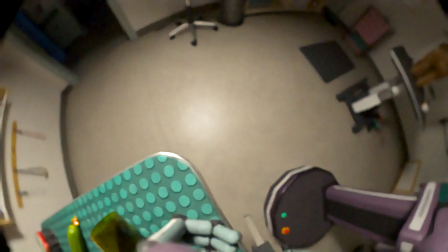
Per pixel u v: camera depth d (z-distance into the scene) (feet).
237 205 3.161
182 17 3.961
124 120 3.262
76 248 0.385
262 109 3.597
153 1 2.704
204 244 0.339
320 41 4.380
